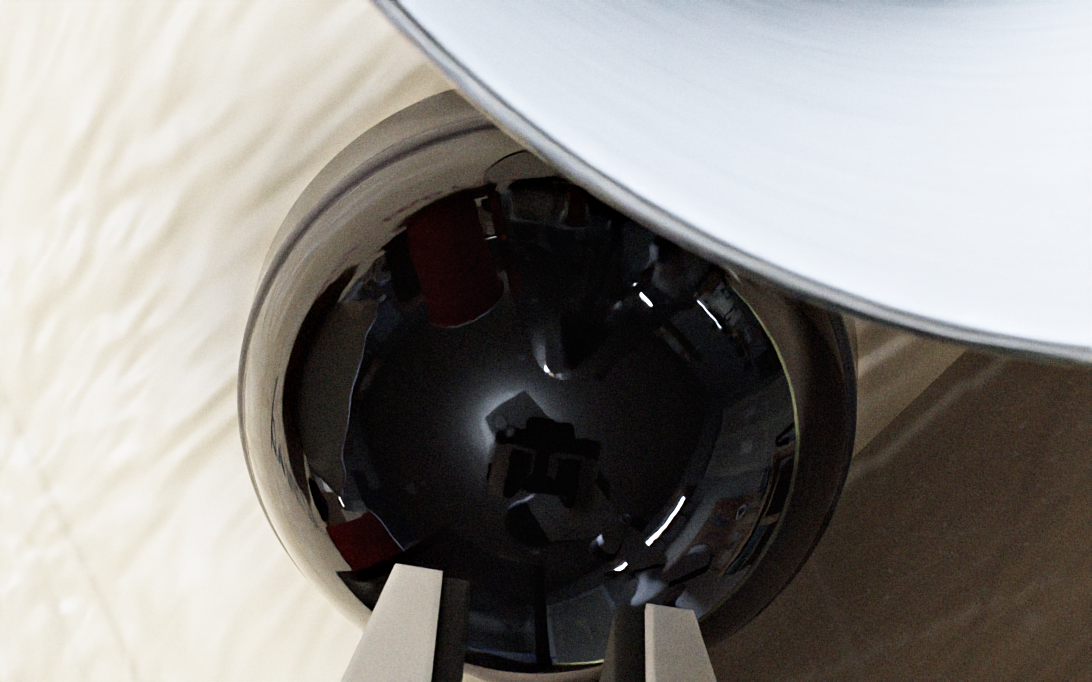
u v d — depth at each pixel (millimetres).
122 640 253
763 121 134
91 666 254
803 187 116
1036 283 104
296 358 222
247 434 231
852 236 107
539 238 216
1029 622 249
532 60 111
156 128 237
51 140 238
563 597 219
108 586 251
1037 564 247
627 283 215
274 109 236
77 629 252
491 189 219
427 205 219
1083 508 245
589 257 215
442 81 235
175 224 240
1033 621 249
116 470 247
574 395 213
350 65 235
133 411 246
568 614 220
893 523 246
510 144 222
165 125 237
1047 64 168
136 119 237
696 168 108
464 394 214
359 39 234
